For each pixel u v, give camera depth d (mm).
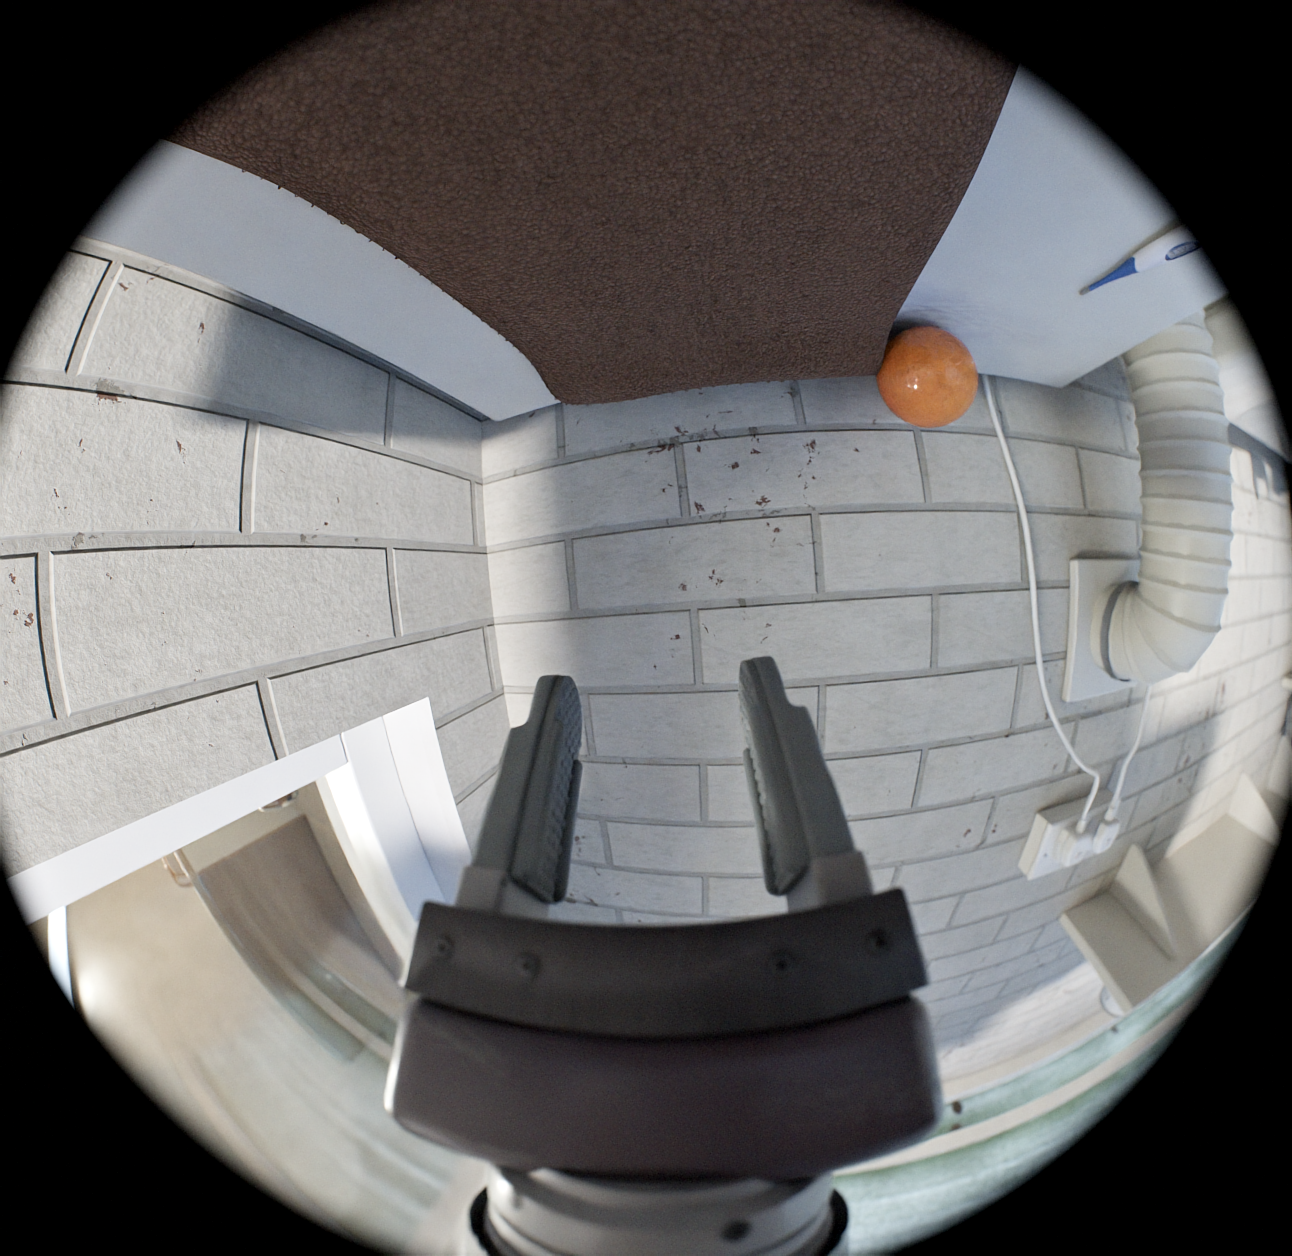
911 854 294
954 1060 284
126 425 53
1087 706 221
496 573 366
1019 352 154
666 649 333
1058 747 236
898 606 277
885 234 87
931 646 272
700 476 306
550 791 89
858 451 268
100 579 54
